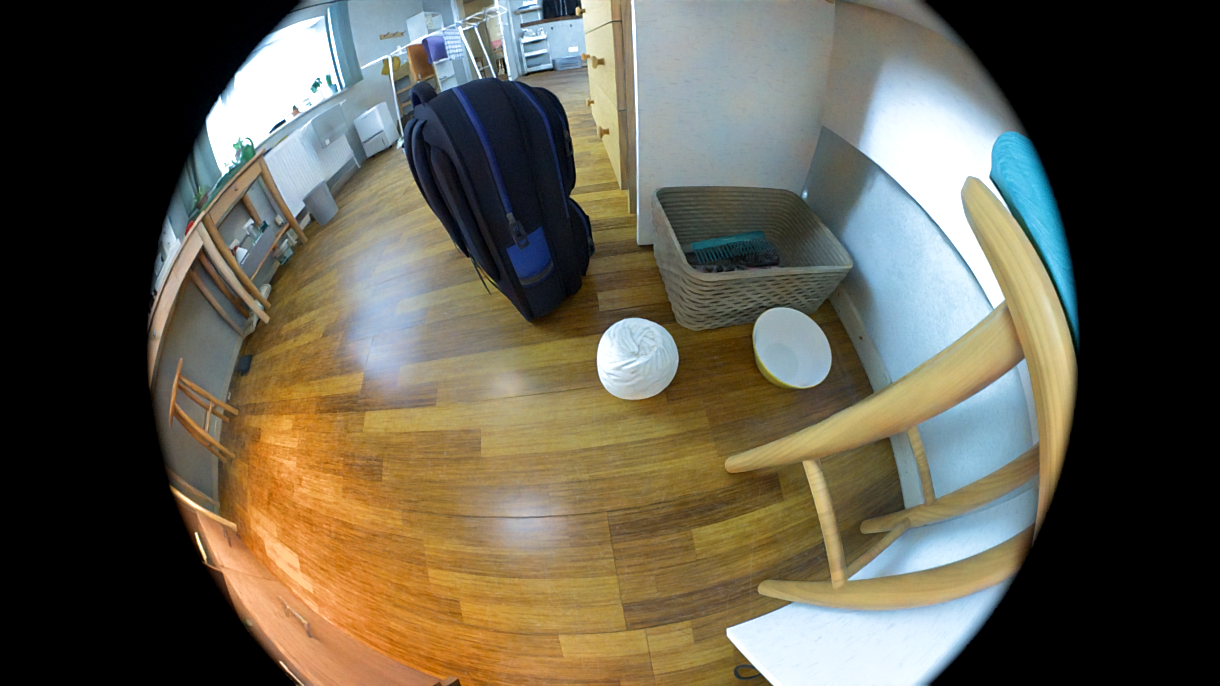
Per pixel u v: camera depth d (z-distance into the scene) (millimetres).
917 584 62
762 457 289
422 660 197
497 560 331
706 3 193
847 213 426
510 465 410
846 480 350
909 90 122
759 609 266
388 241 768
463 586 302
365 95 1392
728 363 479
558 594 305
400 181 1077
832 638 122
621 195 757
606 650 252
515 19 2239
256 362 558
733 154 451
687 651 242
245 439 380
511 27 2356
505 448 424
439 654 216
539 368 494
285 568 203
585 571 325
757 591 284
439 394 475
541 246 426
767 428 416
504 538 350
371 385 489
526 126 292
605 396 462
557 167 361
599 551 341
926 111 117
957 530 120
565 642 260
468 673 202
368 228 858
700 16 218
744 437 412
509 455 418
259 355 575
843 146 361
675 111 377
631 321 418
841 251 420
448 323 558
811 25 179
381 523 343
